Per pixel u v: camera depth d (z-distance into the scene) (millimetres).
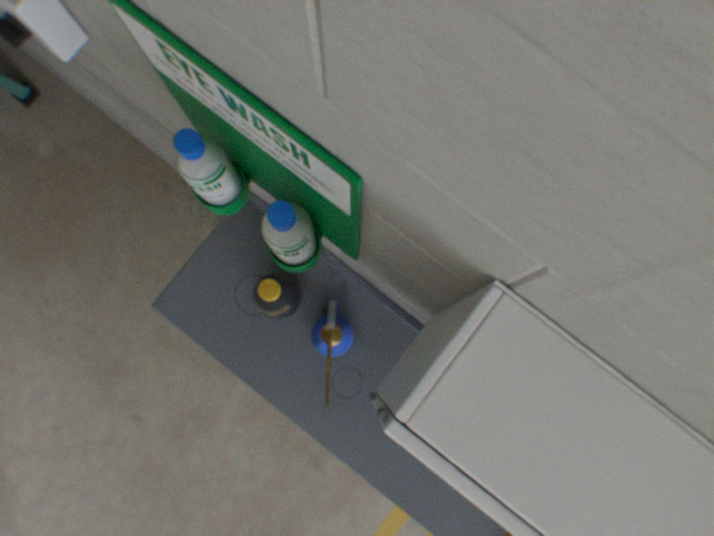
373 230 716
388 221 623
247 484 1952
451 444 506
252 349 1168
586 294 414
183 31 534
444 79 295
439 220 498
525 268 454
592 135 251
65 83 2155
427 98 324
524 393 513
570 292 432
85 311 2031
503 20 228
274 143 626
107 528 1926
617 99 222
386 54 313
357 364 1167
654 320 372
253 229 1205
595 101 231
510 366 516
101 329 2023
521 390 513
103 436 1970
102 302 2037
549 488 501
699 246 267
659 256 299
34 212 2082
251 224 1206
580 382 515
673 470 505
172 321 1175
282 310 1050
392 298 1120
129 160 2114
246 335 1172
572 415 511
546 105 255
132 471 1954
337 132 482
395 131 397
